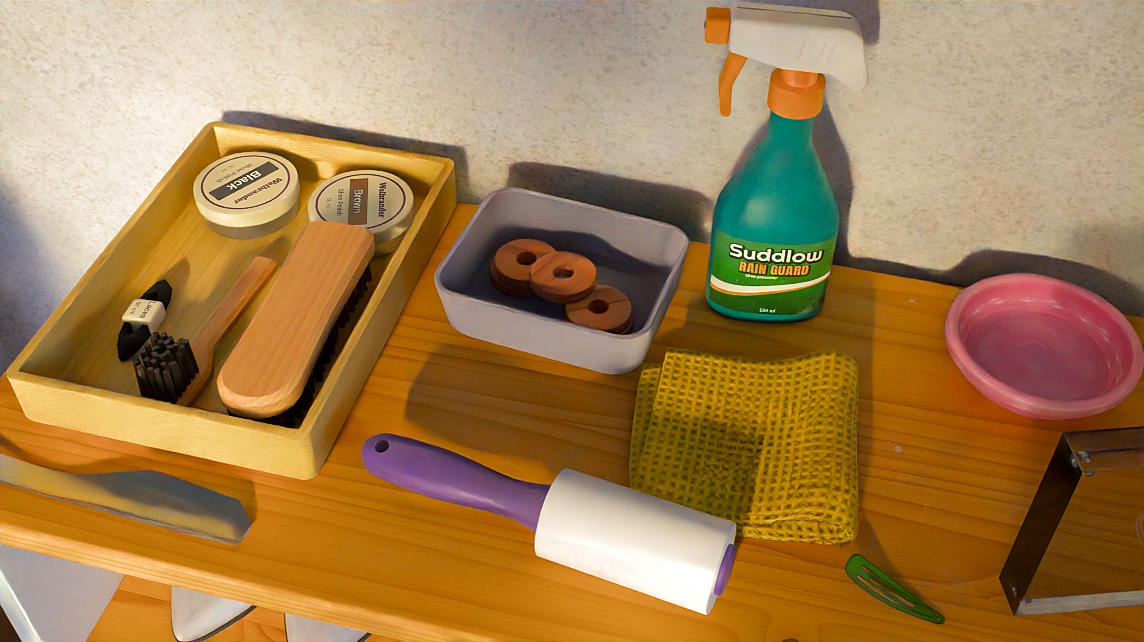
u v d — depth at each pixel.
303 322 0.763
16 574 0.802
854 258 0.898
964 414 0.774
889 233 0.875
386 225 0.854
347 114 0.926
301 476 0.728
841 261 0.903
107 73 0.959
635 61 0.830
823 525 0.703
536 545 0.667
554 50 0.841
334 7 0.862
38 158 1.047
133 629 0.909
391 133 0.928
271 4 0.874
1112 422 0.770
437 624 0.663
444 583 0.682
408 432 0.761
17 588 0.805
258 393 0.720
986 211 0.841
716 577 0.644
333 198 0.876
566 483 0.668
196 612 0.892
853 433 0.730
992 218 0.844
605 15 0.812
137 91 0.965
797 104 0.717
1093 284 0.860
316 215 0.862
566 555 0.662
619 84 0.846
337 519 0.713
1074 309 0.819
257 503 0.721
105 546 0.698
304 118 0.940
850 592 0.679
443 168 0.888
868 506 0.722
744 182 0.768
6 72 0.986
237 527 0.707
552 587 0.680
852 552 0.698
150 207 0.858
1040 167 0.807
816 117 0.824
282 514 0.715
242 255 0.872
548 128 0.888
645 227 0.844
